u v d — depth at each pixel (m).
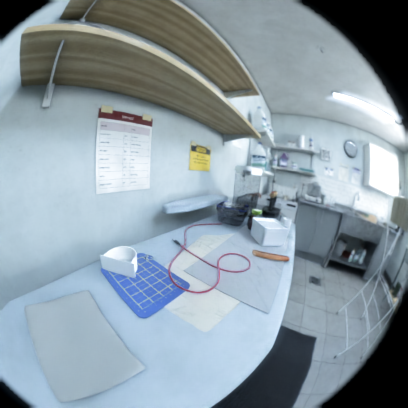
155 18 0.214
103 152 0.417
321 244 1.494
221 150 0.939
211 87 0.358
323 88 0.736
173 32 0.304
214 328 0.192
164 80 0.320
